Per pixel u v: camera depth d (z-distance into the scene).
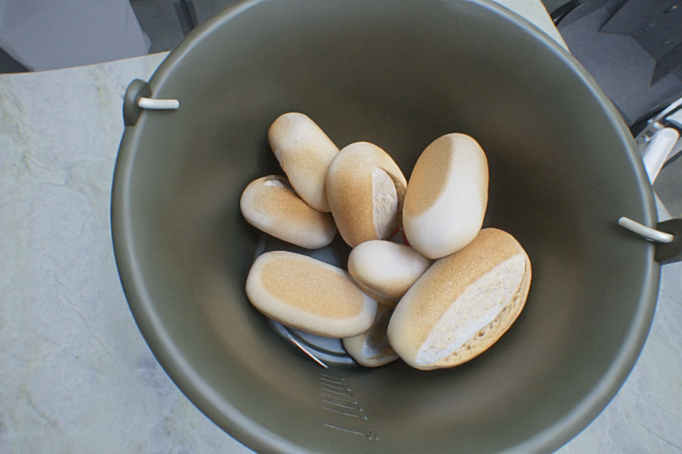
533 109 0.303
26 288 0.424
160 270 0.218
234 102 0.296
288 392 0.227
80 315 0.421
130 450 0.387
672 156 0.341
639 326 0.226
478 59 0.309
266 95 0.321
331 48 0.316
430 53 0.321
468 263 0.292
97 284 0.432
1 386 0.396
